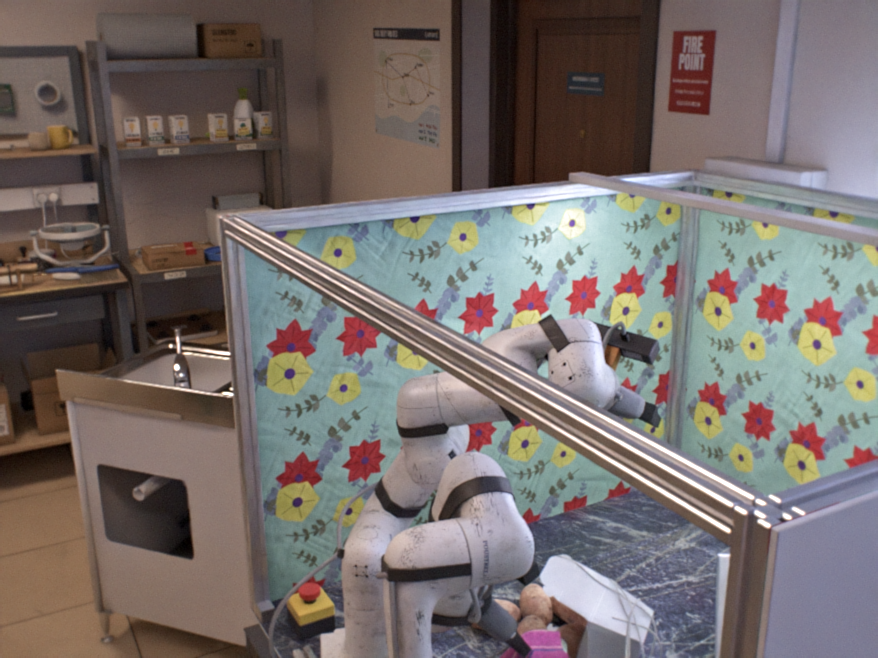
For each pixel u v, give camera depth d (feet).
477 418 4.155
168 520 10.299
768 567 1.836
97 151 13.725
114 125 13.738
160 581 9.012
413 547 3.294
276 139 13.908
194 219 14.679
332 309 5.461
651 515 6.798
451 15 10.766
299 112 15.011
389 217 5.372
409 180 12.511
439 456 4.233
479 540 3.345
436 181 11.820
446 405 4.138
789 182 6.518
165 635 9.606
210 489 8.419
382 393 5.791
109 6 13.273
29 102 13.015
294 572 5.830
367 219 5.306
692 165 7.714
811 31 6.484
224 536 8.525
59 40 13.090
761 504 1.908
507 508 3.462
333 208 5.187
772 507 1.889
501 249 5.938
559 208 6.076
